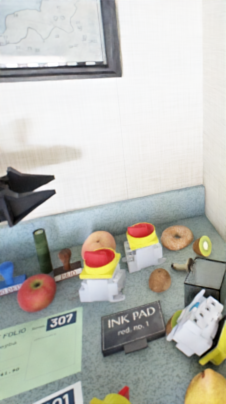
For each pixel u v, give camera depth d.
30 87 0.693
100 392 0.500
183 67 0.832
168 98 0.840
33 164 0.743
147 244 0.738
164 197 0.903
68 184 0.793
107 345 0.558
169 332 0.565
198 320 0.518
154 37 0.776
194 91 0.867
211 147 0.869
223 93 0.752
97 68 0.714
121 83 0.775
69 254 0.711
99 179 0.825
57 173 0.774
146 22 0.757
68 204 0.809
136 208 0.874
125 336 0.575
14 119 0.698
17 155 0.722
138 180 0.875
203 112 0.891
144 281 0.720
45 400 0.487
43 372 0.527
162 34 0.782
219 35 0.732
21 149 0.722
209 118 0.855
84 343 0.577
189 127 0.894
